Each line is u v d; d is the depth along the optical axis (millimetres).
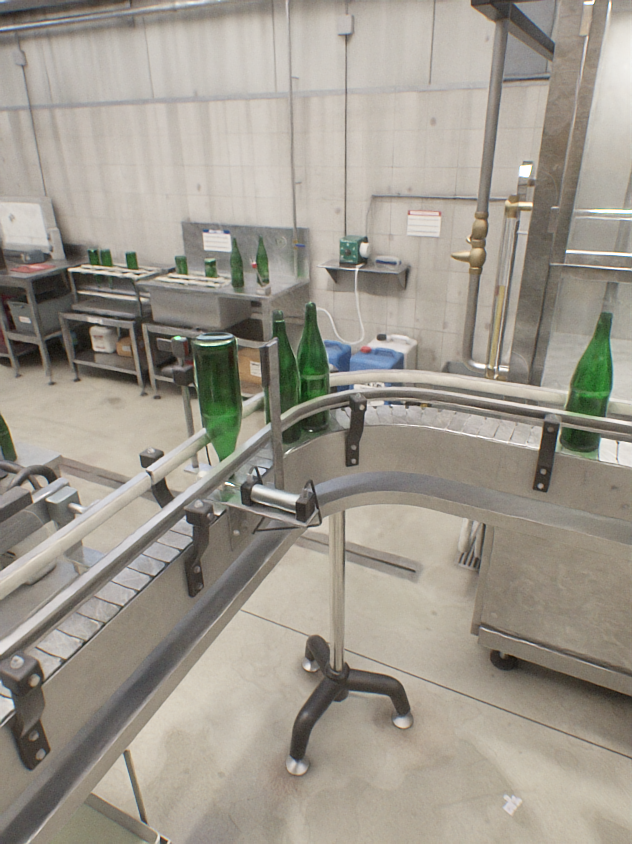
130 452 3675
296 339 4368
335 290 4051
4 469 1037
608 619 1781
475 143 3274
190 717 2003
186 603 1067
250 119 3810
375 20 3242
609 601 1754
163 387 4601
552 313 1502
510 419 1654
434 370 3967
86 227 4844
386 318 3966
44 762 814
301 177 3819
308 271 4017
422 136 3383
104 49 4077
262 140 3833
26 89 4527
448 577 2600
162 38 3850
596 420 1234
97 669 879
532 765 1830
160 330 4100
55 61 4300
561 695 2052
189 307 3992
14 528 950
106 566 847
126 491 1026
